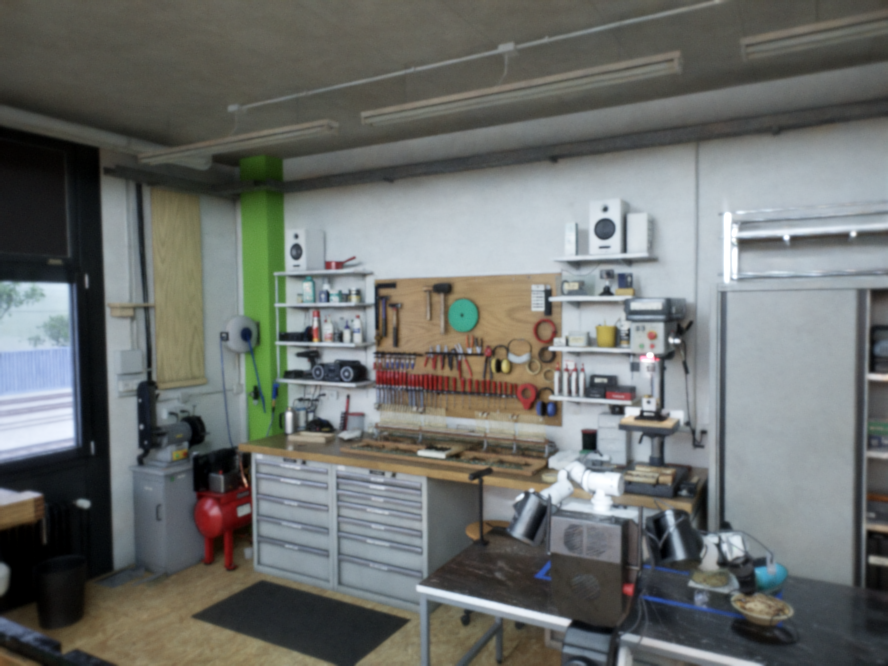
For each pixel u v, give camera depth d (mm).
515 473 3678
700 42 3004
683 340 3820
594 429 4072
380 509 4042
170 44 2969
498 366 4328
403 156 4706
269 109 3939
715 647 2184
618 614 1787
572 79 2778
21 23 2753
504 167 4324
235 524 4639
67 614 3835
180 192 5073
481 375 4457
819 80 3432
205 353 5302
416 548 3924
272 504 4520
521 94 2881
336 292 4772
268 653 3509
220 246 5421
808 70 3390
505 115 4104
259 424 5260
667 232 3836
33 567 3868
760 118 3457
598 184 4022
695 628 2311
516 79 3456
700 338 3774
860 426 3041
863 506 3035
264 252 5146
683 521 1856
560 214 4150
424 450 4009
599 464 2558
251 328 5093
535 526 2028
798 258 3514
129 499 4734
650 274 3895
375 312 4855
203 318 5280
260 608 4019
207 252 5305
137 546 4660
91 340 4466
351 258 4735
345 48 3023
